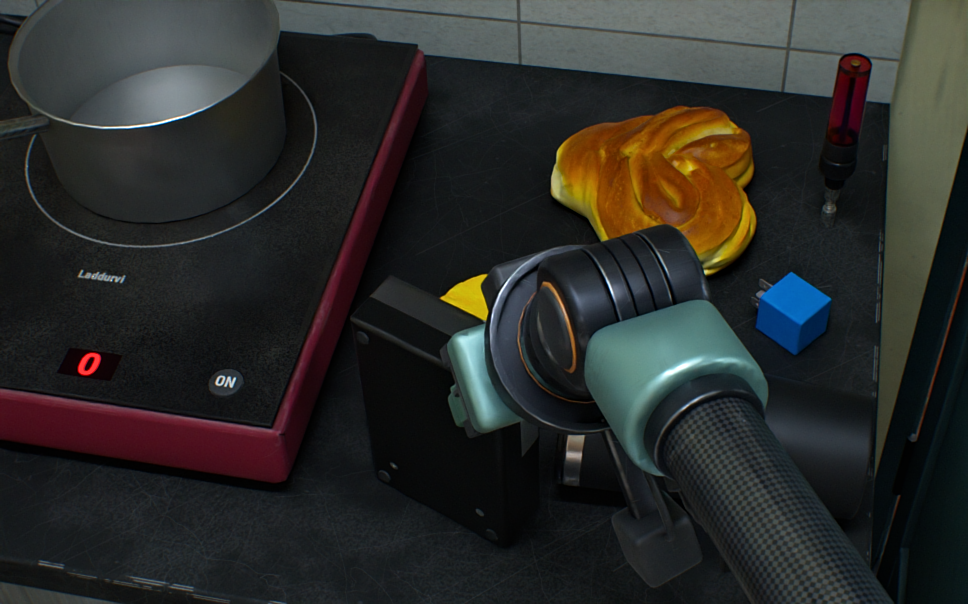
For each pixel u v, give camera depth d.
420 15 1.113
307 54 1.046
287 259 0.911
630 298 0.459
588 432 0.538
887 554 1.682
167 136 0.881
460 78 1.119
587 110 1.089
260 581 0.829
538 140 1.069
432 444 0.804
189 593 0.828
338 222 0.931
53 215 0.945
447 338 0.755
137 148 0.884
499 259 0.990
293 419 0.848
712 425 0.417
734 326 0.943
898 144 1.122
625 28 1.083
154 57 1.027
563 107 1.092
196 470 0.863
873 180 1.029
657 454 0.431
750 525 0.393
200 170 0.911
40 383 0.851
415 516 0.855
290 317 0.879
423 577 0.827
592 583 0.821
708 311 0.449
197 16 1.004
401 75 1.027
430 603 0.816
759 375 0.438
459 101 1.101
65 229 0.936
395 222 1.018
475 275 0.981
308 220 0.933
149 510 0.864
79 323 0.882
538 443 0.809
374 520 0.854
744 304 0.955
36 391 0.849
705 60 1.089
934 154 1.122
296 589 0.825
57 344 0.871
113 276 0.906
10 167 0.978
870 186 1.025
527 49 1.116
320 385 0.895
